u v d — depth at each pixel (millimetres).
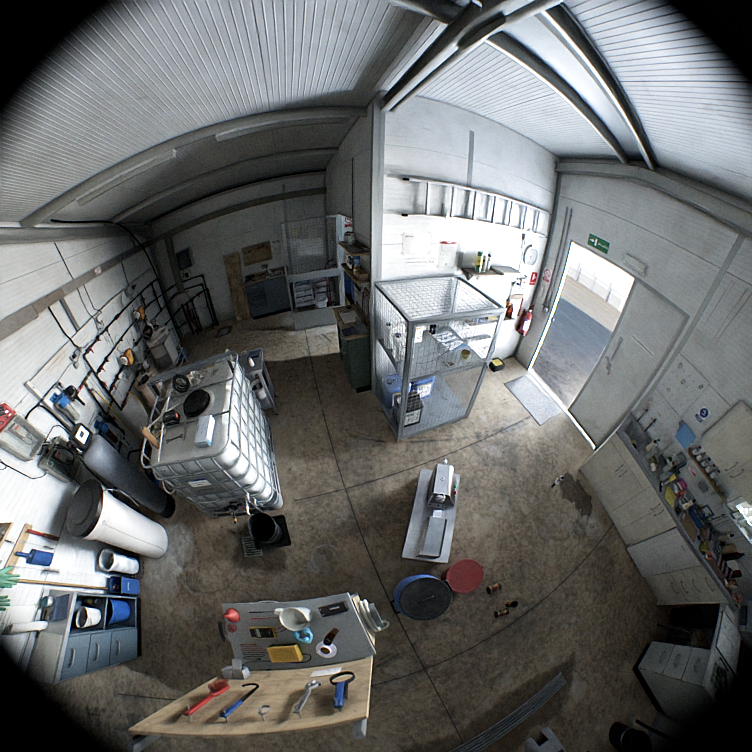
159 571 1137
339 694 263
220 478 1503
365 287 2694
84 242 1010
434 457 2632
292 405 3123
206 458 1345
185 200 2506
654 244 1065
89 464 792
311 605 893
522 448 2667
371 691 715
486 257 2333
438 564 1745
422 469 2291
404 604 1077
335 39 354
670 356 1237
